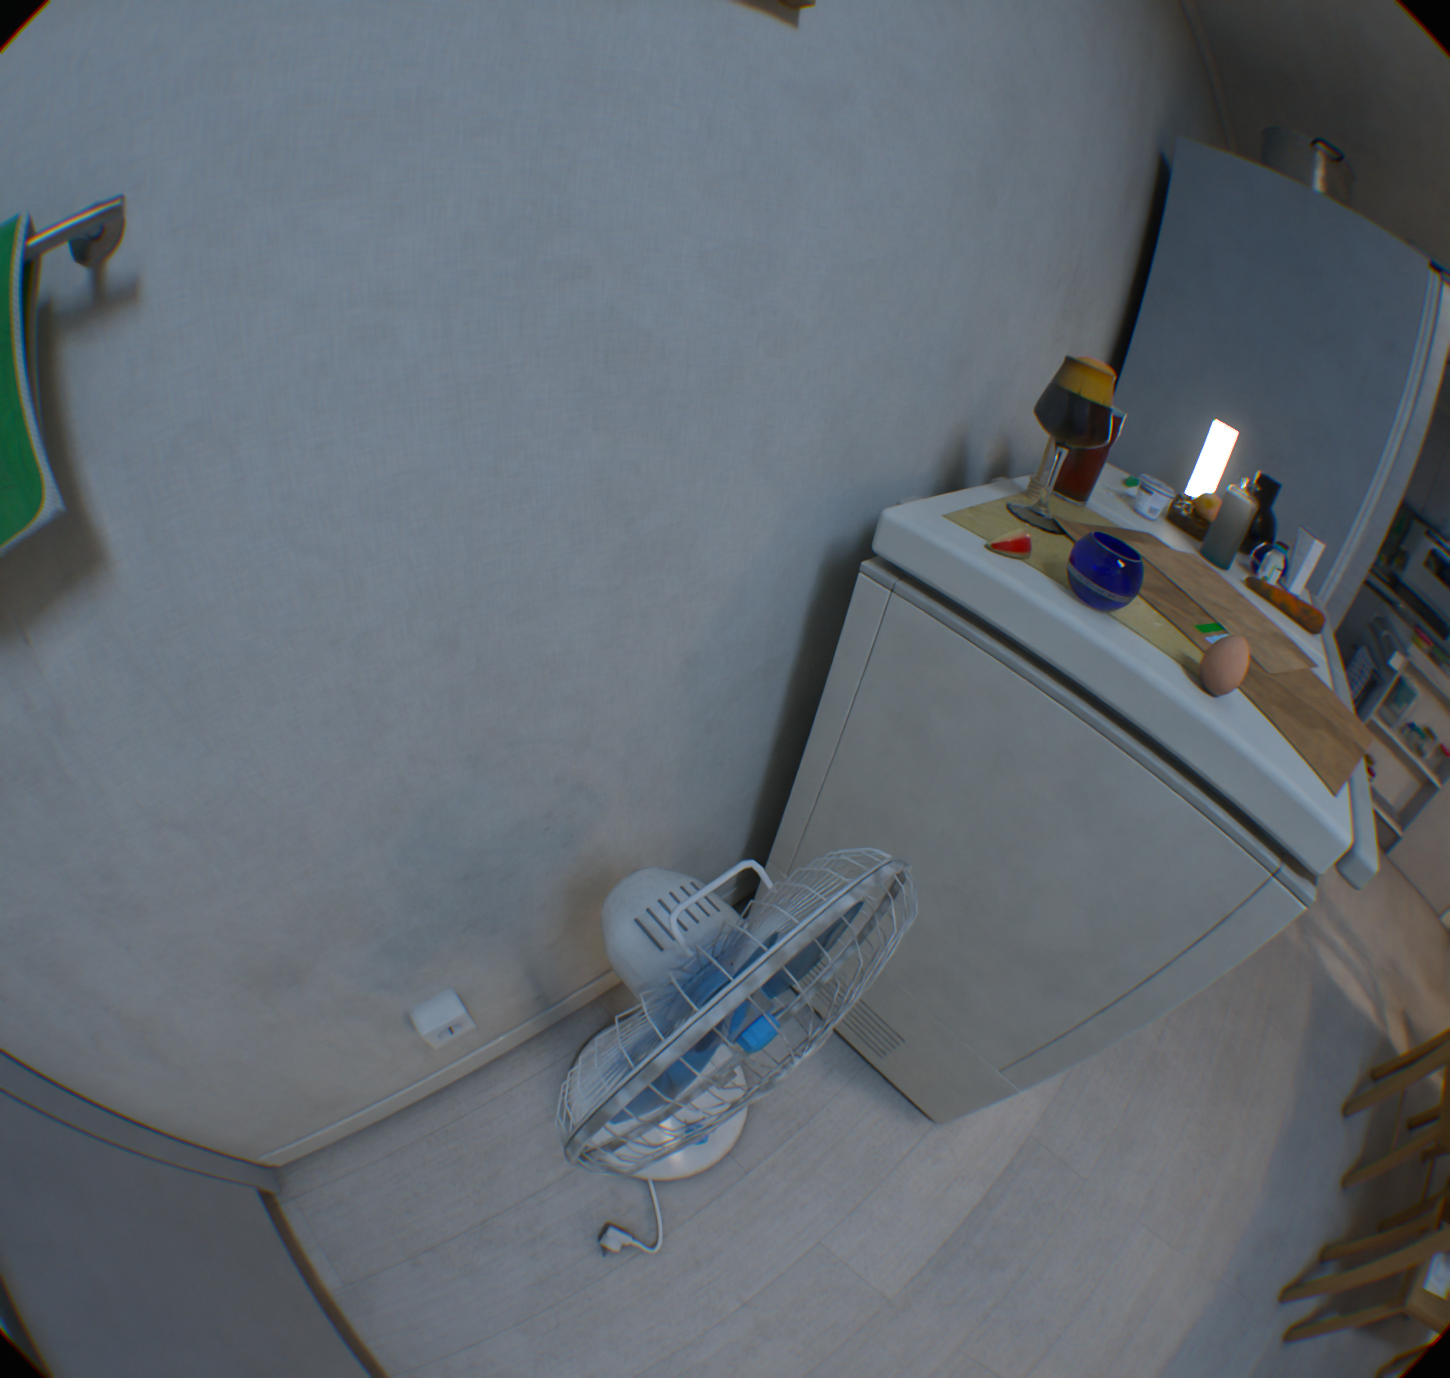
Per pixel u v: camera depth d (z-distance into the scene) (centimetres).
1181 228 70.1
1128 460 105.1
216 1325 18.0
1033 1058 63.3
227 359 20.1
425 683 42.2
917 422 66.6
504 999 81.0
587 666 53.7
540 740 55.0
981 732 55.9
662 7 19.6
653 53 22.2
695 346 40.6
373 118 16.6
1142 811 44.1
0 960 18.0
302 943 45.8
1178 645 44.8
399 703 41.3
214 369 19.9
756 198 34.6
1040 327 73.6
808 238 39.9
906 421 64.9
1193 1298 46.1
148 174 10.0
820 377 51.3
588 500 43.2
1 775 17.3
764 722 84.4
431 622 39.6
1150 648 43.4
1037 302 68.8
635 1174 76.7
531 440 36.8
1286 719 38.8
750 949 48.9
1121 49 39.6
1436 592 176.3
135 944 30.5
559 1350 50.2
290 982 46.9
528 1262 62.5
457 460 34.0
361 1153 69.9
